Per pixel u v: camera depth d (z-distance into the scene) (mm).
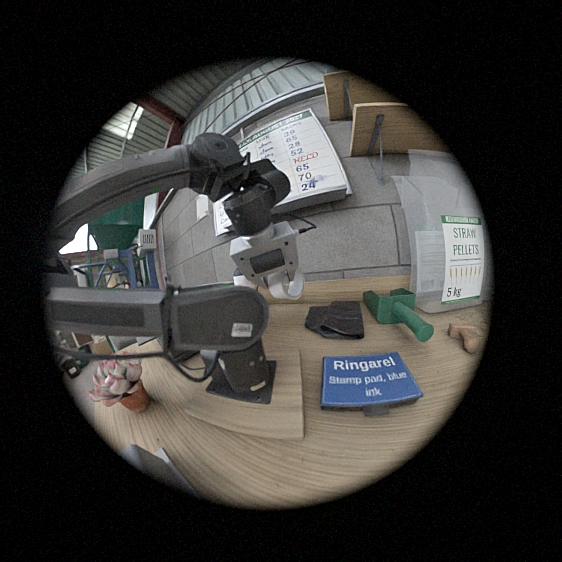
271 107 292
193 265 895
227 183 111
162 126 987
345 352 180
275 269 223
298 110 277
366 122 116
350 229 384
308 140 306
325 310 375
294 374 151
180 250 974
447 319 104
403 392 57
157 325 74
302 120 272
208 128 870
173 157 64
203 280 861
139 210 1159
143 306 67
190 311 76
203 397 117
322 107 222
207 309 84
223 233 620
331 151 287
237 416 92
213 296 88
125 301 58
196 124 955
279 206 394
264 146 394
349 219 376
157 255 1396
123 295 60
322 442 55
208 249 766
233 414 95
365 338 196
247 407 105
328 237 432
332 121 245
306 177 367
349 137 251
